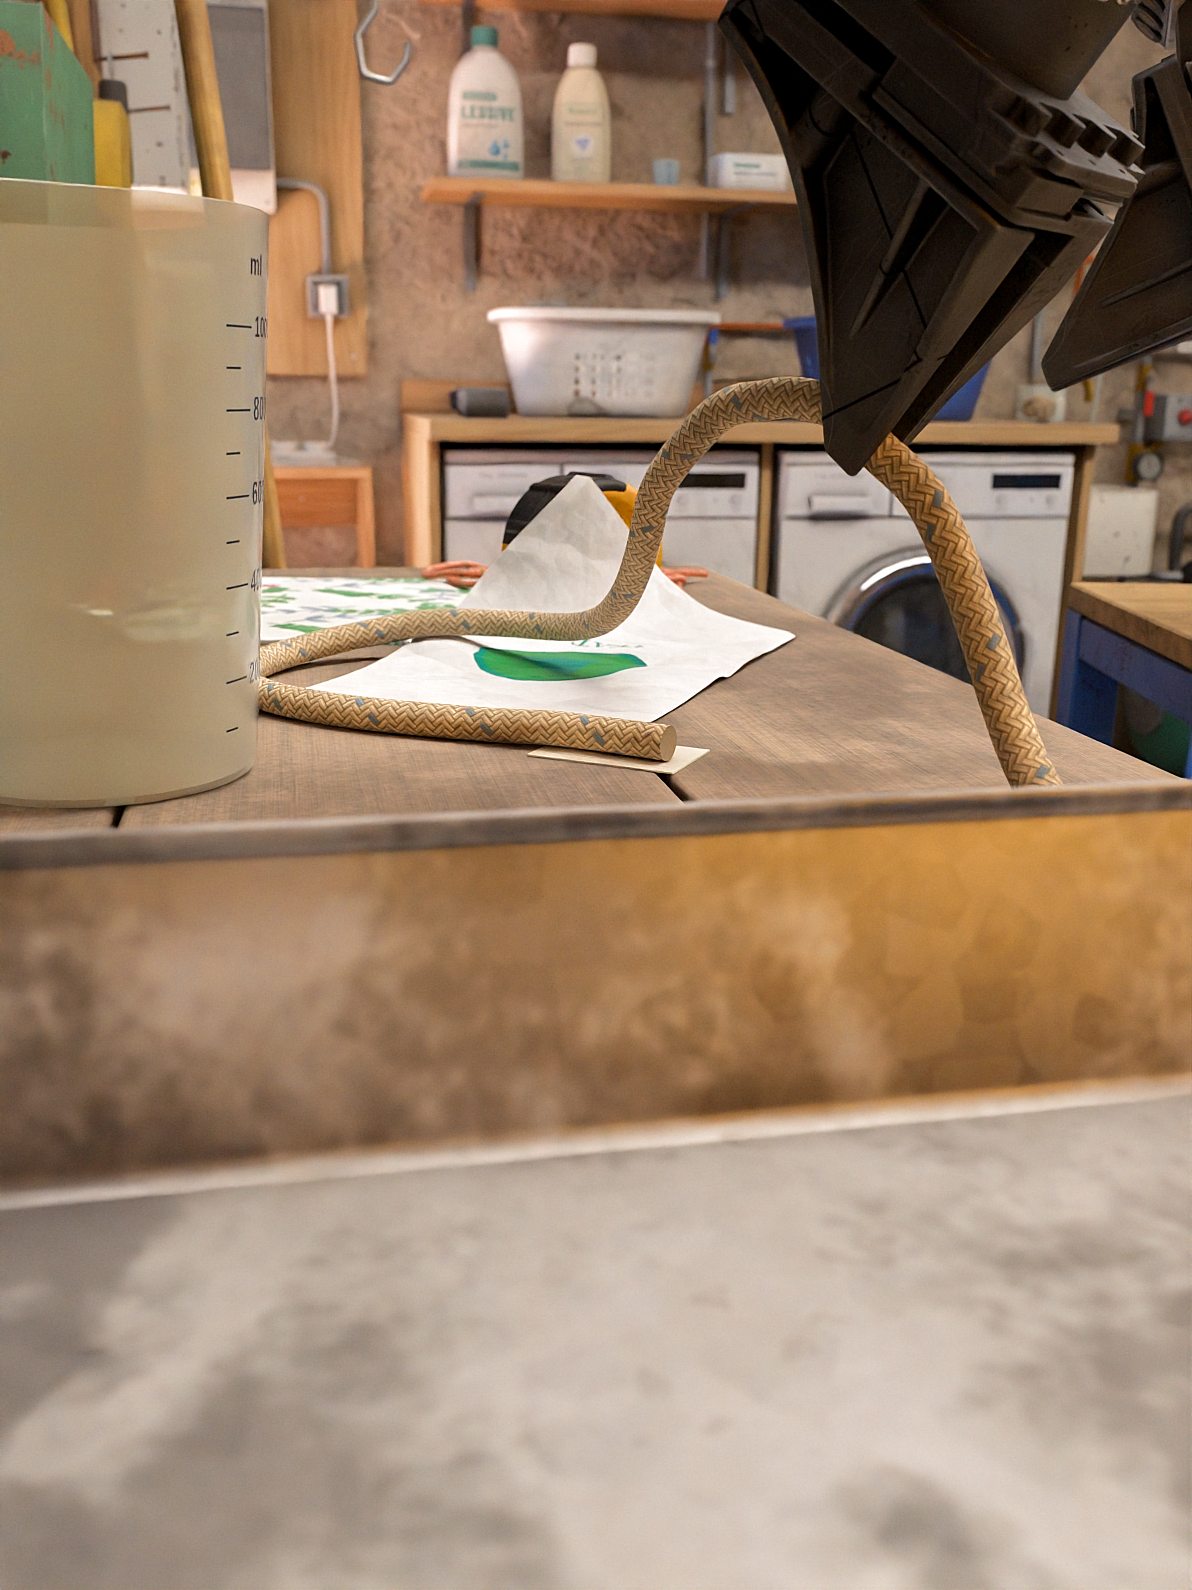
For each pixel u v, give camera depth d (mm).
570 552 696
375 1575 148
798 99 383
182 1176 219
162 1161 219
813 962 238
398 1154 225
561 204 3116
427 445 2638
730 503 2787
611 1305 191
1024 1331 187
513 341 2803
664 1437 167
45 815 412
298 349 3114
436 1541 152
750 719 543
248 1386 175
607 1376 178
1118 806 247
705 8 3009
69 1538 152
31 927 213
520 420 2629
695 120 3187
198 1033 219
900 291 379
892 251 368
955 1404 174
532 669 621
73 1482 159
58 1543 151
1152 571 3454
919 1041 243
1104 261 610
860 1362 181
